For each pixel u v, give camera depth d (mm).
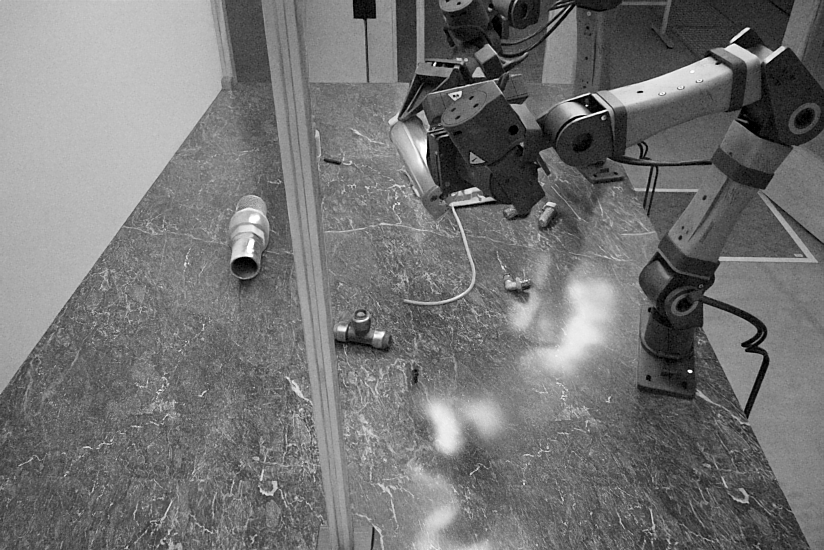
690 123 3955
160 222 1299
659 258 929
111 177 1243
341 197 1376
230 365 973
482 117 714
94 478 813
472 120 712
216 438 863
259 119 1707
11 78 943
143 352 997
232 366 972
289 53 414
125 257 1201
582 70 1348
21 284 973
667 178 3393
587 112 754
